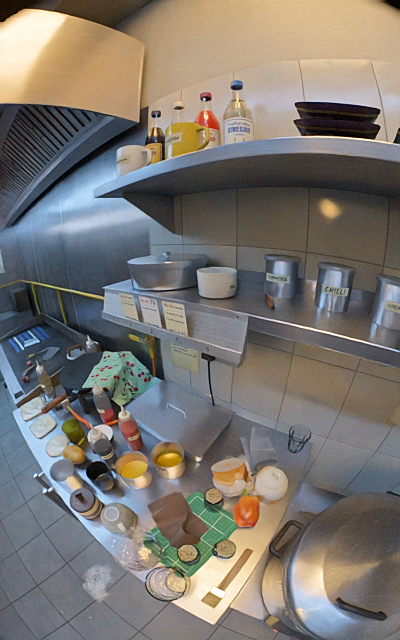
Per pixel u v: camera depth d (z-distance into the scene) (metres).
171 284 0.531
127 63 0.353
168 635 0.382
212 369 0.858
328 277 0.387
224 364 0.814
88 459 0.653
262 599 0.380
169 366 1.004
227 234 0.611
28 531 0.773
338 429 0.644
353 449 0.634
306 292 0.531
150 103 0.519
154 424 0.769
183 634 0.397
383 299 0.328
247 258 0.610
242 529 0.461
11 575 0.419
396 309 0.313
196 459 0.676
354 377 0.558
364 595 0.160
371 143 0.171
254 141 0.255
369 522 0.324
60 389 0.992
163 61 0.396
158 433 0.731
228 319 0.410
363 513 0.352
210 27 0.249
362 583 0.189
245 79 0.348
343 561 0.256
